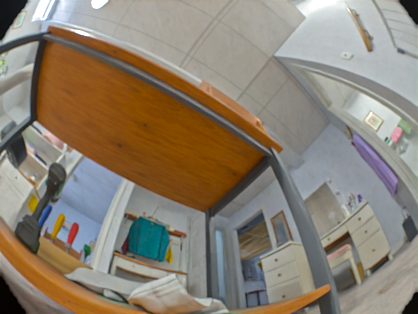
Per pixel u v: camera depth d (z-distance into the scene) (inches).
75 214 141.86
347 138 73.72
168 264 83.12
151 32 57.19
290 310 5.05
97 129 23.15
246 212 130.57
